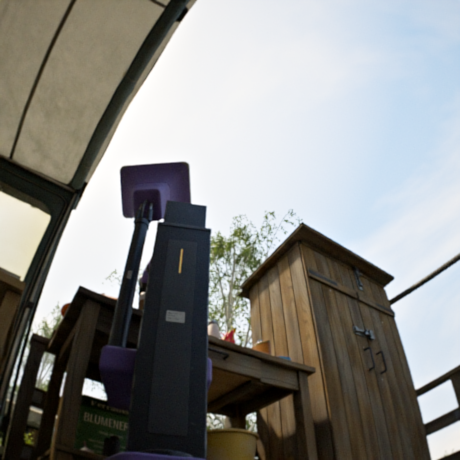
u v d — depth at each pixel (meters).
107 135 1.884
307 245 2.330
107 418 1.250
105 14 1.517
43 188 2.066
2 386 1.217
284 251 2.392
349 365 1.798
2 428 4.543
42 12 1.444
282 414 1.744
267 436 1.750
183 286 0.980
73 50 1.615
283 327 2.074
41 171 2.086
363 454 1.425
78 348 1.048
